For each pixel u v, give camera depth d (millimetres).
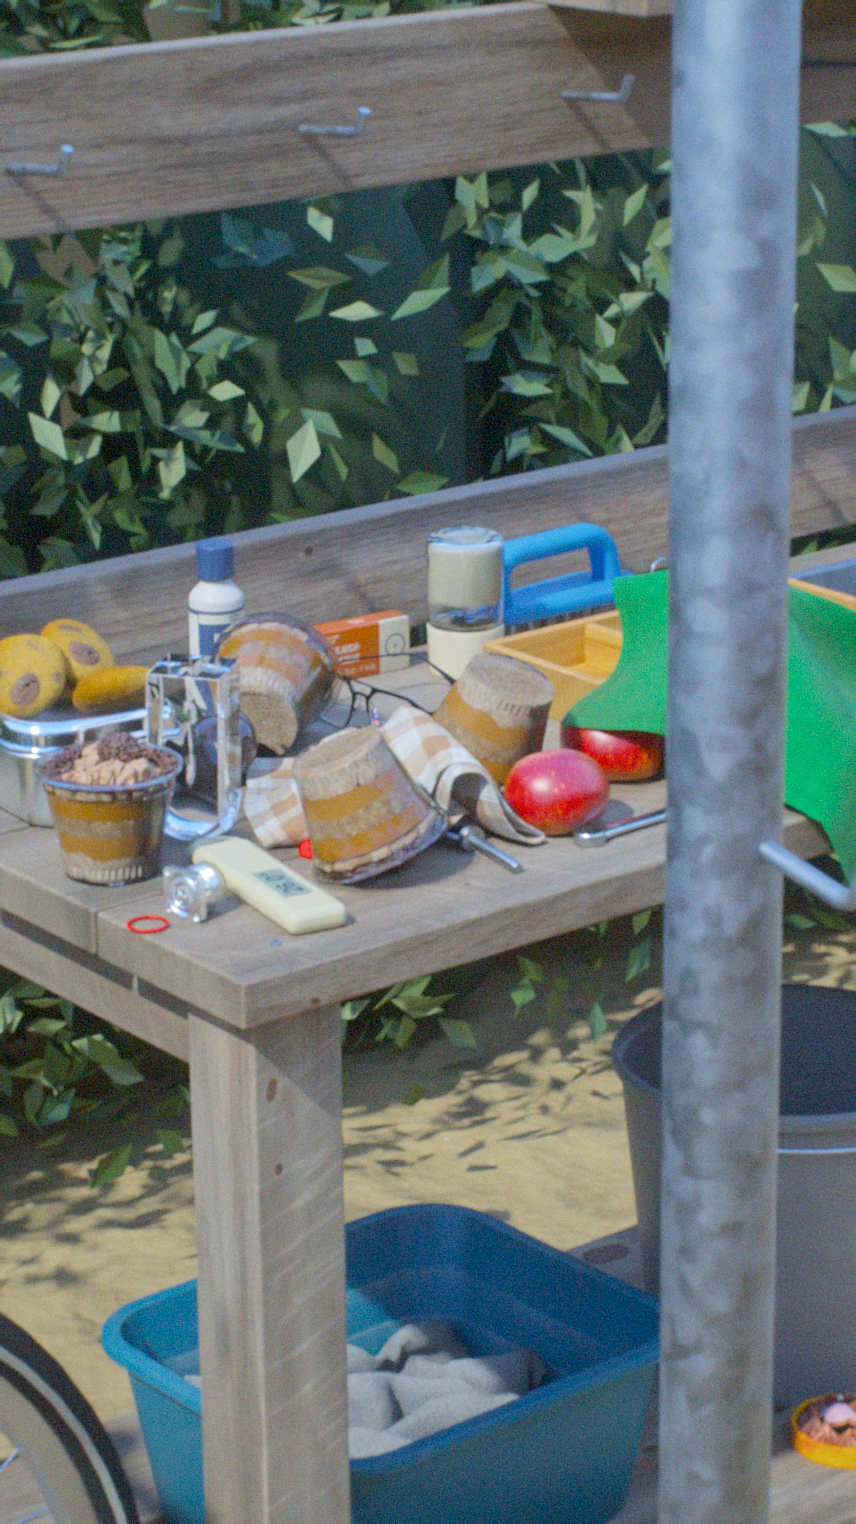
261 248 3674
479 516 2971
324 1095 2330
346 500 3843
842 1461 2838
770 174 1395
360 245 3819
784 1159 2839
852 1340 2917
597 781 2473
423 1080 4244
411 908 2357
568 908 2396
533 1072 4264
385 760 2379
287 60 2662
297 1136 2324
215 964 2269
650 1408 2935
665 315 4191
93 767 2387
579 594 2913
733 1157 1520
